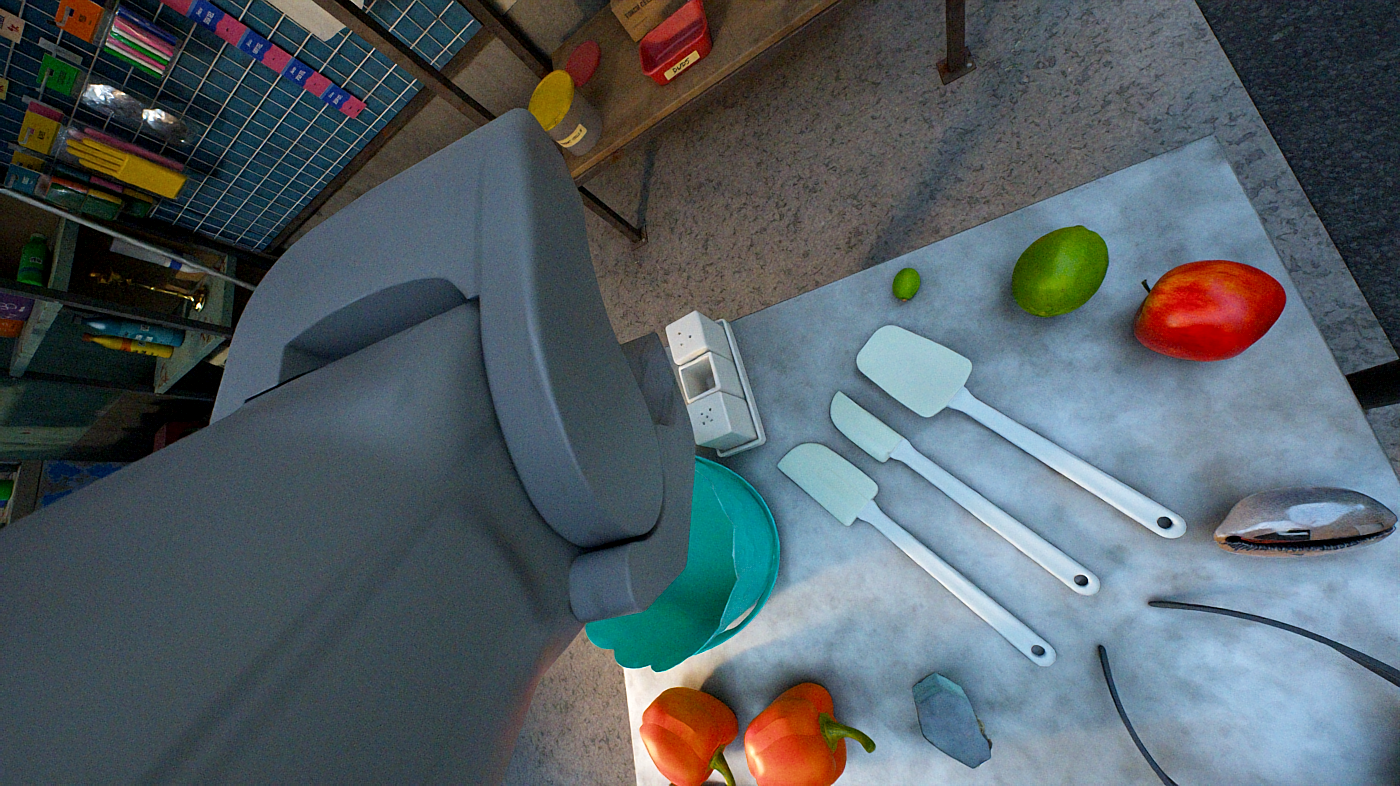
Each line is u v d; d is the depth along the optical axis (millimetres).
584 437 76
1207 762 306
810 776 362
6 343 2084
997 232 408
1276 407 311
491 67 1247
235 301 2016
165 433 2743
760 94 1214
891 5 1063
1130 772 324
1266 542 286
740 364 509
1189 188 348
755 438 487
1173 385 338
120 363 2393
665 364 156
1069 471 355
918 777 386
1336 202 678
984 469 390
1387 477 284
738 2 893
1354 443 292
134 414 3019
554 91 972
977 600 375
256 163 1363
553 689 1310
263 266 1797
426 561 53
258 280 1906
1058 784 342
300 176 1429
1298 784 286
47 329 1463
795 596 457
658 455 108
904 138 1009
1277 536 278
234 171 1377
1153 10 816
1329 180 685
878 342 434
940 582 391
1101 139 830
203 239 1656
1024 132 893
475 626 55
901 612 408
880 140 1035
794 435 478
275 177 1418
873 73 1064
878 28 1072
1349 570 287
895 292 430
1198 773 308
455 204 91
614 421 90
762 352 509
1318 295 674
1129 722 313
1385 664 257
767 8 856
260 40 1055
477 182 91
